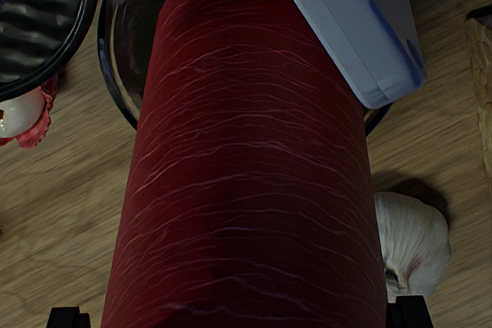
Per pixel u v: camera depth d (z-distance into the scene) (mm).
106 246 470
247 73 317
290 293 238
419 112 431
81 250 472
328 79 331
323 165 288
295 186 273
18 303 488
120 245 282
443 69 421
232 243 251
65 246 471
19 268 478
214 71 321
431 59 419
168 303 240
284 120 298
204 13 357
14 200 458
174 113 312
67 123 437
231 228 256
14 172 450
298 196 270
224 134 290
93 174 450
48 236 468
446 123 434
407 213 426
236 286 238
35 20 320
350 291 251
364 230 280
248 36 336
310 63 331
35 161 447
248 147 284
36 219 463
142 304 245
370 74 260
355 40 256
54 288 483
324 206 272
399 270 421
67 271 478
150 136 314
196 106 307
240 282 239
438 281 438
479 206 455
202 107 306
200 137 293
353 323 242
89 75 425
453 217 458
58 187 454
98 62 422
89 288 483
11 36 323
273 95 307
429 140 438
